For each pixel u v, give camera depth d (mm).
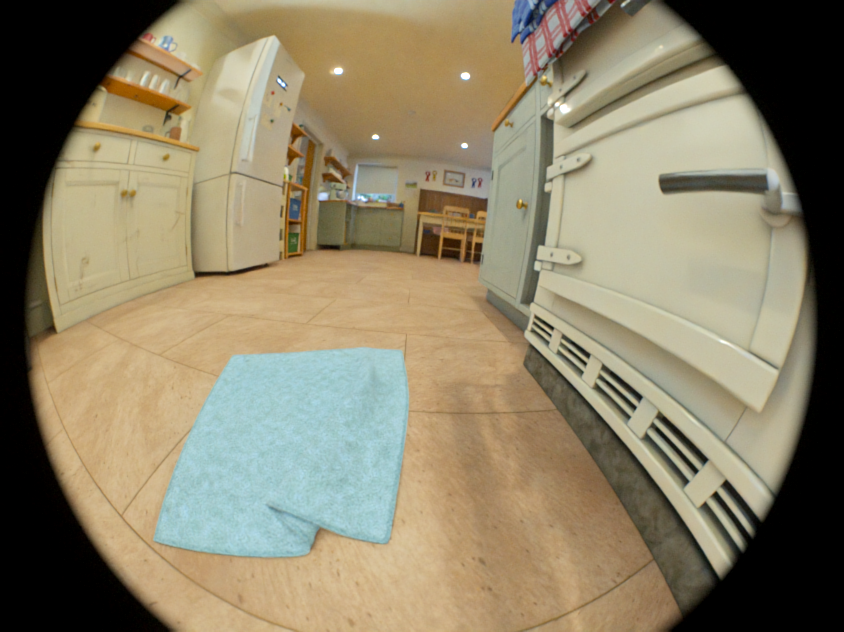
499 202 850
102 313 336
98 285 309
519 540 140
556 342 358
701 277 90
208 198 933
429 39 1006
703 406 86
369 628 60
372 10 643
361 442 246
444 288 1271
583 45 125
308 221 3446
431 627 65
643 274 159
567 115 233
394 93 1947
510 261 742
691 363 95
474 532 153
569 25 88
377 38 987
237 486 146
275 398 291
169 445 145
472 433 290
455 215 3577
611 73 110
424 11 673
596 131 182
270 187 1307
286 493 148
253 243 1278
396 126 2885
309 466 184
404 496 191
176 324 438
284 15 481
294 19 562
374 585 98
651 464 123
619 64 90
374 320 674
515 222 701
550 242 336
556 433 285
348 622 62
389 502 179
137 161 342
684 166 81
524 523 157
